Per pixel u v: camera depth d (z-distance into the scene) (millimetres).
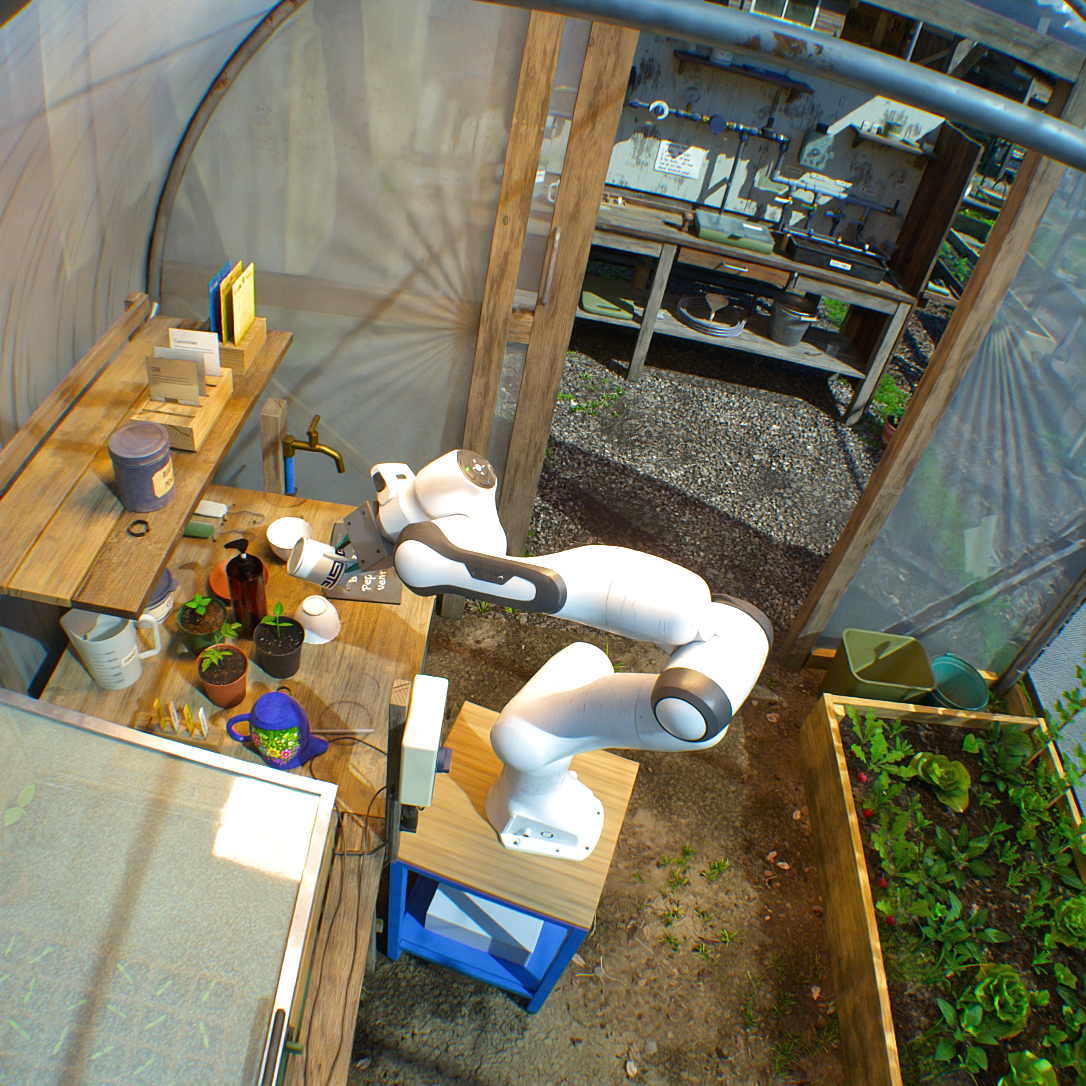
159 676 1381
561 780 1371
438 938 1719
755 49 387
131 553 1028
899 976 1798
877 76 389
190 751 1055
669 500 3274
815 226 3727
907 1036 1685
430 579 1072
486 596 1050
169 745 1049
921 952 1852
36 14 1255
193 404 1195
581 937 1385
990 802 2199
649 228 3396
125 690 1343
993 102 392
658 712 986
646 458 3452
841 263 3442
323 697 1426
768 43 382
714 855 2164
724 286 4285
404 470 1252
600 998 1821
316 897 1089
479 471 1141
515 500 2385
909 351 4928
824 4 10129
